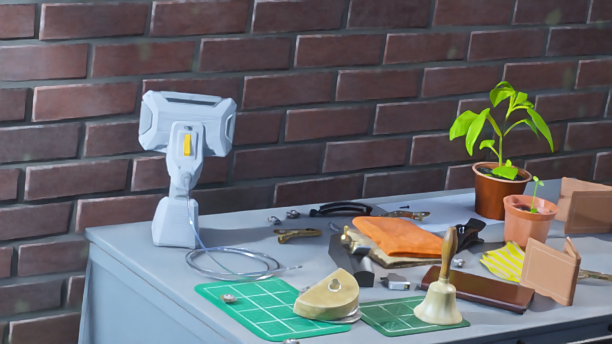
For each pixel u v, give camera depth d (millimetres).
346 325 2912
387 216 3431
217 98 3123
